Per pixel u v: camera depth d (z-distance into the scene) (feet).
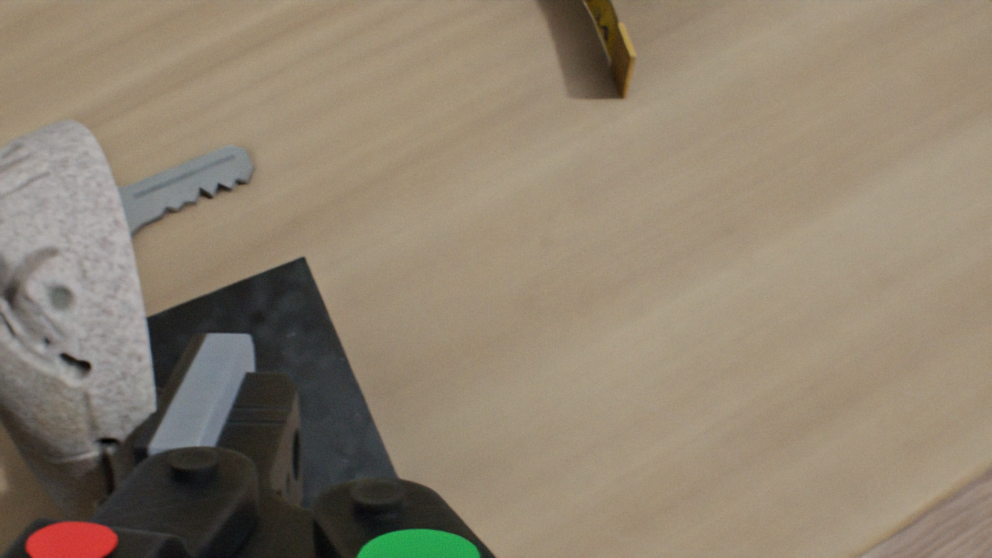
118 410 0.474
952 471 0.823
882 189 0.892
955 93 0.923
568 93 0.909
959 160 0.903
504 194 0.881
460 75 0.912
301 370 0.718
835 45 0.932
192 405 0.489
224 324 0.726
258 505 0.436
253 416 0.514
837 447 0.826
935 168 0.900
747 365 0.844
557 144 0.895
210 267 0.855
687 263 0.868
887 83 0.923
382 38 0.920
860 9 0.945
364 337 0.842
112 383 0.466
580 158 0.892
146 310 0.843
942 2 0.951
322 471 0.699
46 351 0.457
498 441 0.821
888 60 0.930
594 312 0.853
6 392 0.467
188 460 0.427
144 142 0.886
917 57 0.932
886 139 0.907
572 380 0.837
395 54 0.916
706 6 0.939
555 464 0.817
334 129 0.894
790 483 0.817
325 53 0.915
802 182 0.892
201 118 0.894
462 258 0.863
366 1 0.931
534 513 0.806
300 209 0.872
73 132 0.471
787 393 0.838
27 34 0.915
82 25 0.918
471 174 0.885
